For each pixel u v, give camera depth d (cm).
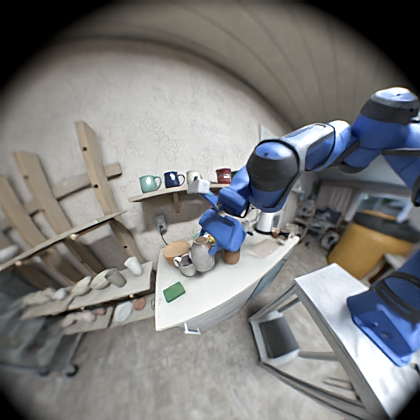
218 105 28.8
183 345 53.7
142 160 33.9
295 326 49.2
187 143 39.0
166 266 45.9
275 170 8.4
